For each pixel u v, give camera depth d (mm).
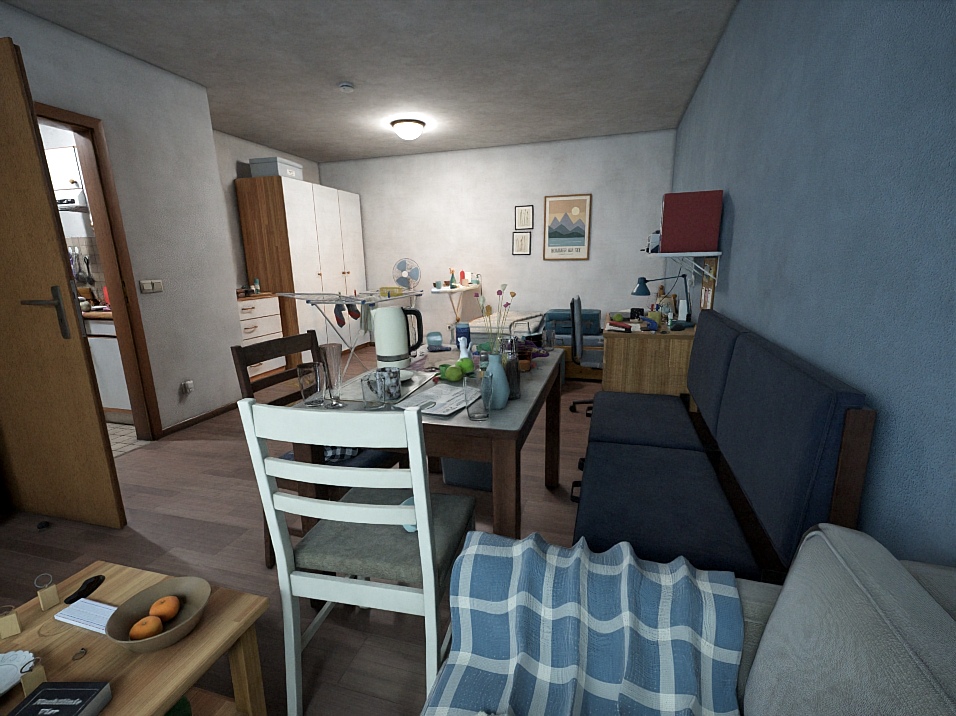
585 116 4315
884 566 563
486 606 897
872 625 501
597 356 3339
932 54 876
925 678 435
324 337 5395
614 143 5014
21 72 1717
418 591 1078
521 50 2917
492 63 3099
